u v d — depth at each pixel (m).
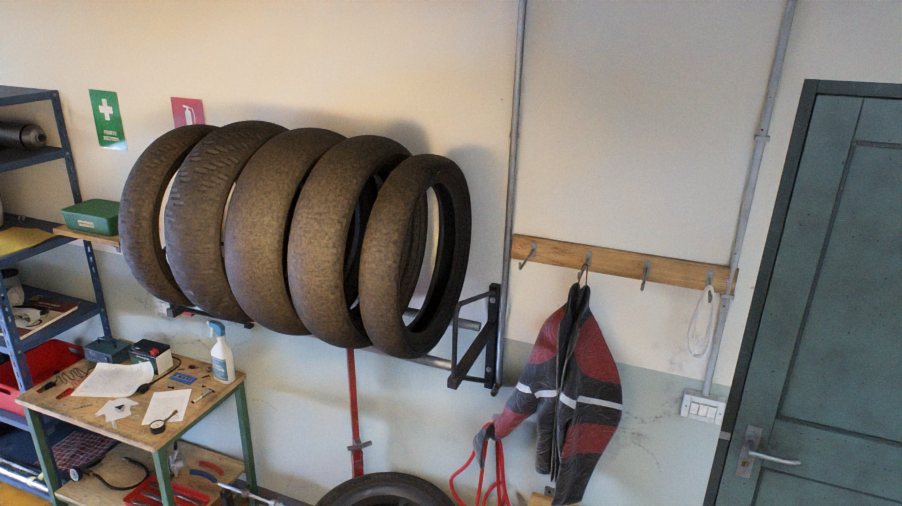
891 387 1.679
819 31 1.447
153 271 1.787
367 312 1.525
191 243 1.618
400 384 2.338
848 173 1.539
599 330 1.857
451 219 1.980
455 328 1.673
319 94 2.026
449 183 1.767
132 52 2.267
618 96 1.670
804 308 1.683
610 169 1.748
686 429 1.945
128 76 2.315
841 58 1.449
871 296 1.618
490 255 1.994
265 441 2.768
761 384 1.804
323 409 2.550
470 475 2.366
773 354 1.759
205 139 1.714
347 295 1.975
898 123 1.454
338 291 1.521
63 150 2.539
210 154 1.653
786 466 1.864
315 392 2.532
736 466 1.927
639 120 1.671
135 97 2.339
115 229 2.403
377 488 2.389
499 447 2.131
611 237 1.817
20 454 3.063
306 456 2.696
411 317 2.206
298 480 2.776
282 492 2.852
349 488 2.372
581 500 2.121
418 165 1.577
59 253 2.859
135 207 1.725
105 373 2.630
